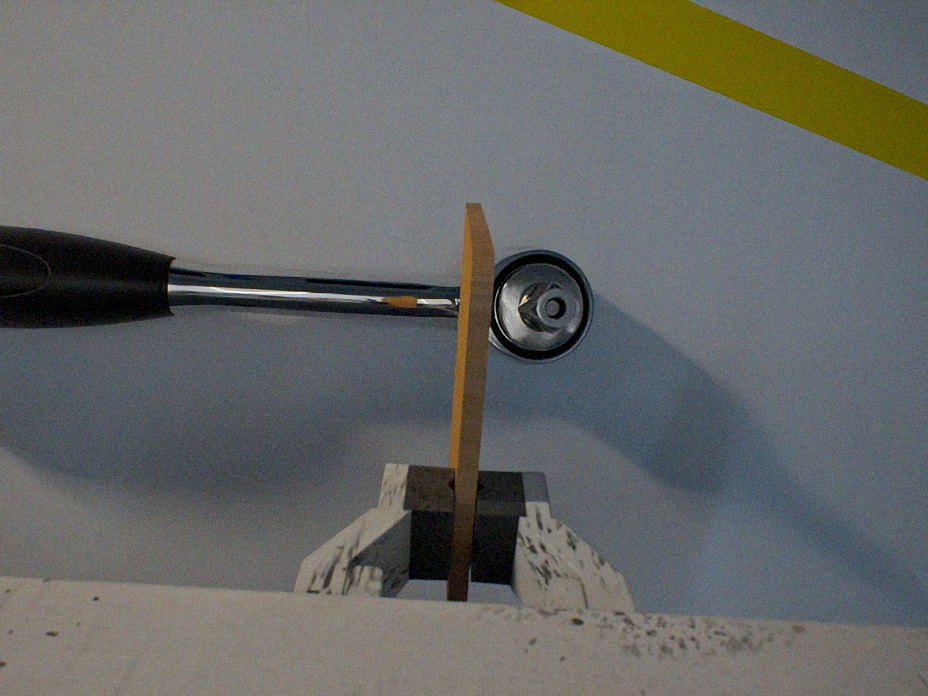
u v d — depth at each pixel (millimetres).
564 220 271
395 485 142
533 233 270
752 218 280
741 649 99
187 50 247
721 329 283
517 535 138
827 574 301
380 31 255
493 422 275
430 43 258
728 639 100
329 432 267
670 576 291
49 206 246
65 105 244
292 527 269
